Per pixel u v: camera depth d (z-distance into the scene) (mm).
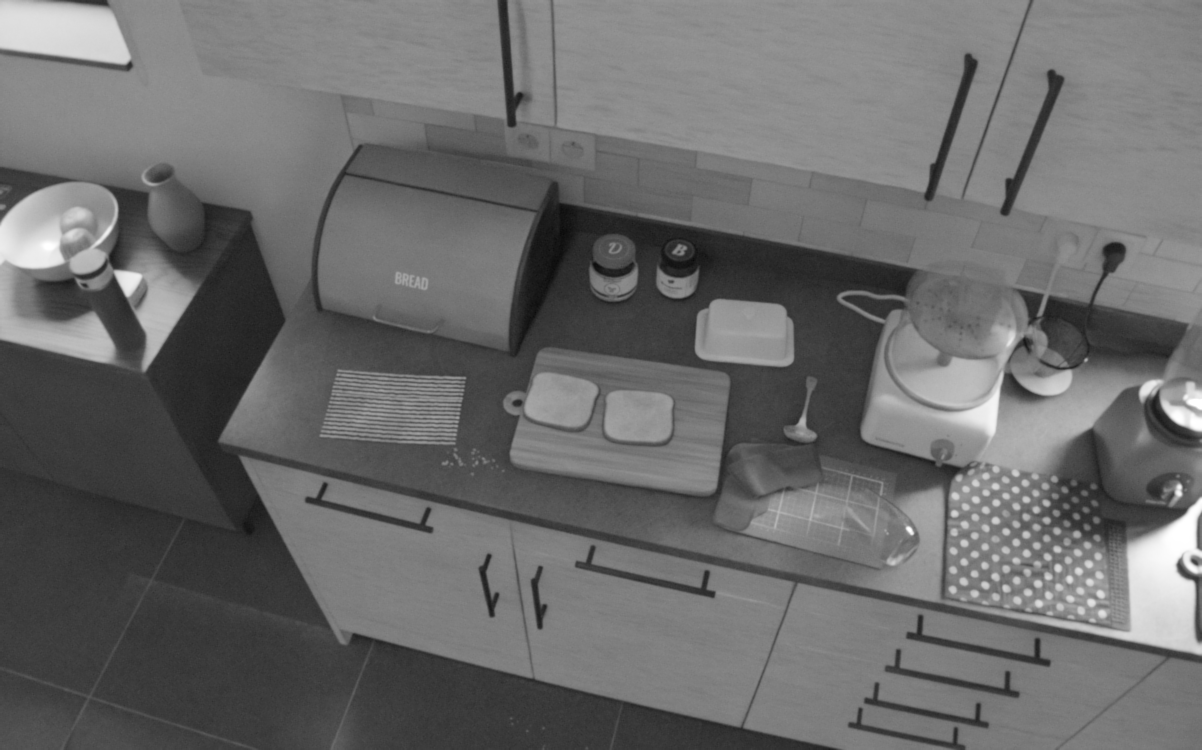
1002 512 1554
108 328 1820
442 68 1257
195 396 2067
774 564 1499
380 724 2234
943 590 1474
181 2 1264
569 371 1695
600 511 1550
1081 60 1037
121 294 1790
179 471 2182
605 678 2097
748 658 1841
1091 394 1706
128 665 2296
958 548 1514
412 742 2211
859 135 1188
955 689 1749
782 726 2086
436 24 1205
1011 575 1486
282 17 1248
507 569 1779
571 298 1818
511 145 1792
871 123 1170
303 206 2074
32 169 2191
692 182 1770
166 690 2263
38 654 2303
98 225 2055
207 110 1914
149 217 1961
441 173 1748
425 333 1694
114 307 1784
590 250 1893
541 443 1605
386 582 1970
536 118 1287
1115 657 1526
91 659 2301
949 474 1601
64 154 2122
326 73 1307
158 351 1880
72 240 1939
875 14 1058
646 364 1707
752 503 1548
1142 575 1490
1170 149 1091
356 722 2235
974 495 1572
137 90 1914
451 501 1569
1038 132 1071
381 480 1576
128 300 1822
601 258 1735
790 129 1207
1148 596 1468
